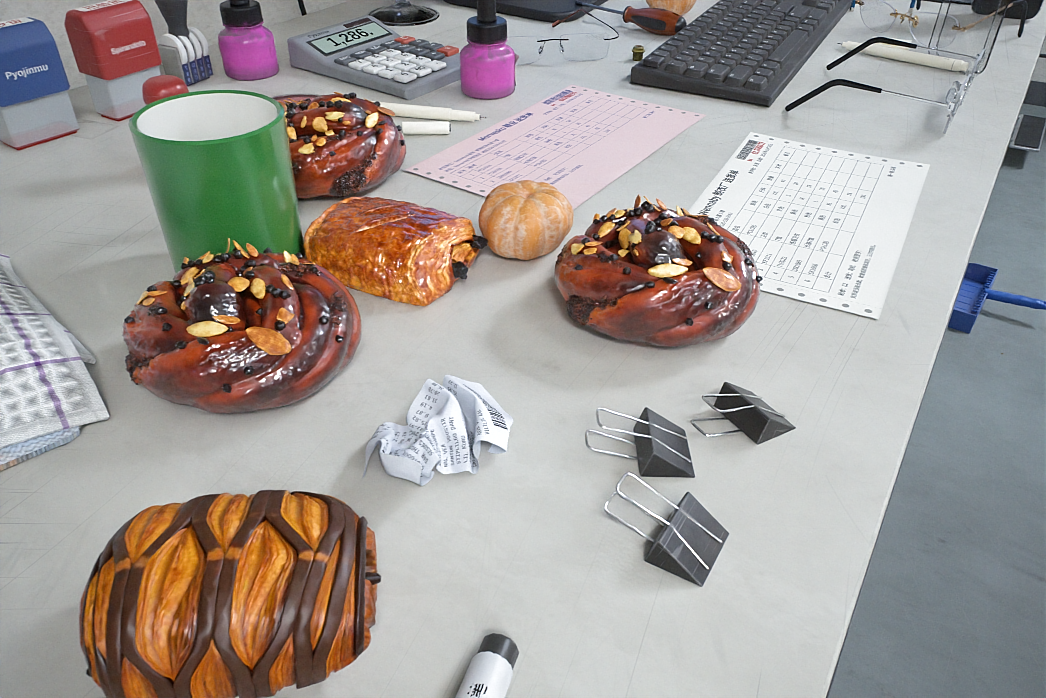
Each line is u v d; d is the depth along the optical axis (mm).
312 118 586
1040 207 2377
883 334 470
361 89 783
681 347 458
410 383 430
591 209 591
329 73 802
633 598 324
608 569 335
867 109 752
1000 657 1218
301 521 294
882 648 1226
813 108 754
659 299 427
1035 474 1519
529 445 393
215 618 265
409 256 480
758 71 781
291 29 934
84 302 487
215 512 294
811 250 545
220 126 508
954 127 718
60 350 414
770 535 351
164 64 772
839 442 397
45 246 539
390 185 618
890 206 596
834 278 516
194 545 281
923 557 1362
